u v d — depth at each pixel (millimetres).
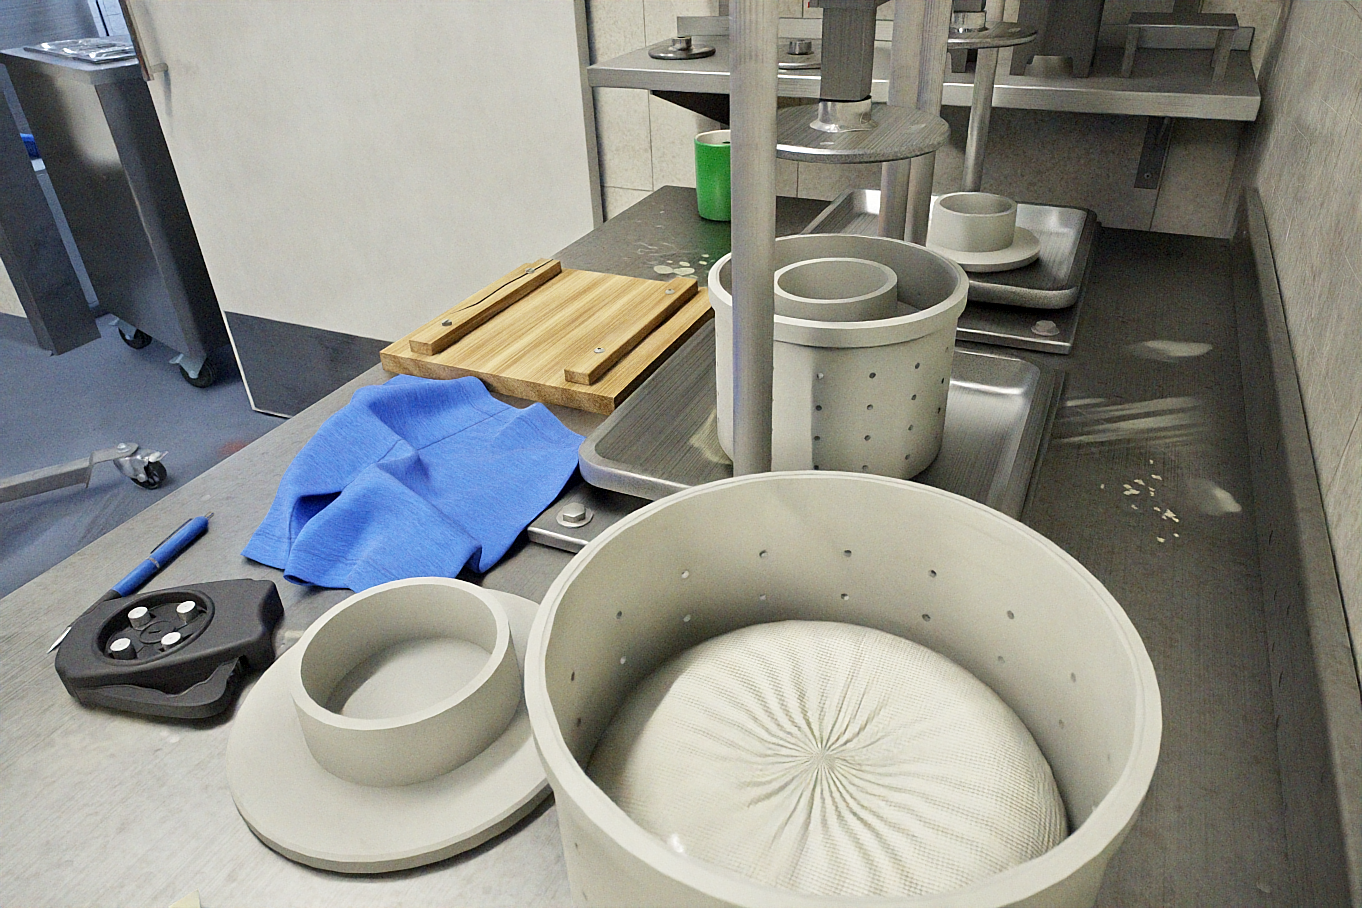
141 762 470
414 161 1922
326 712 427
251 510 658
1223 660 503
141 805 447
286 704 483
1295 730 428
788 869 317
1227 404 737
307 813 426
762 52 409
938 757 357
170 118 2157
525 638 519
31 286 2852
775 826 333
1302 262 742
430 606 512
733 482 406
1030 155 1473
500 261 1958
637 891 273
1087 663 345
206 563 608
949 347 603
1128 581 561
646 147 1745
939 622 422
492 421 747
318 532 588
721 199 1150
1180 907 386
